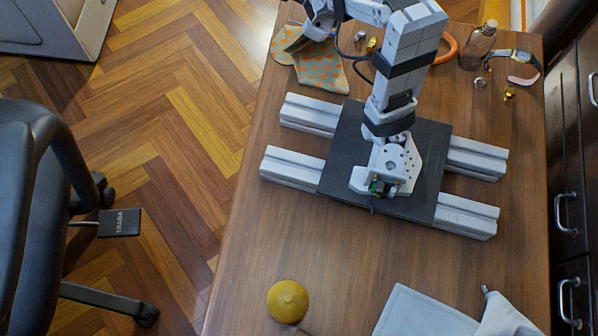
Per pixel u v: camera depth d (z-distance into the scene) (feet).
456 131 2.458
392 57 1.586
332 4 1.858
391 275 2.166
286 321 1.947
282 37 2.658
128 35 4.885
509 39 2.691
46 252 2.483
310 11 2.057
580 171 2.555
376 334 2.058
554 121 2.926
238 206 2.280
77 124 4.479
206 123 4.509
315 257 2.192
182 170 4.319
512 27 4.652
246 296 2.118
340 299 2.121
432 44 1.606
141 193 4.226
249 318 2.082
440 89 2.555
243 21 4.981
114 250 4.024
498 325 1.962
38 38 4.293
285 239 2.222
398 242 2.226
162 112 4.546
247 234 2.227
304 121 2.332
